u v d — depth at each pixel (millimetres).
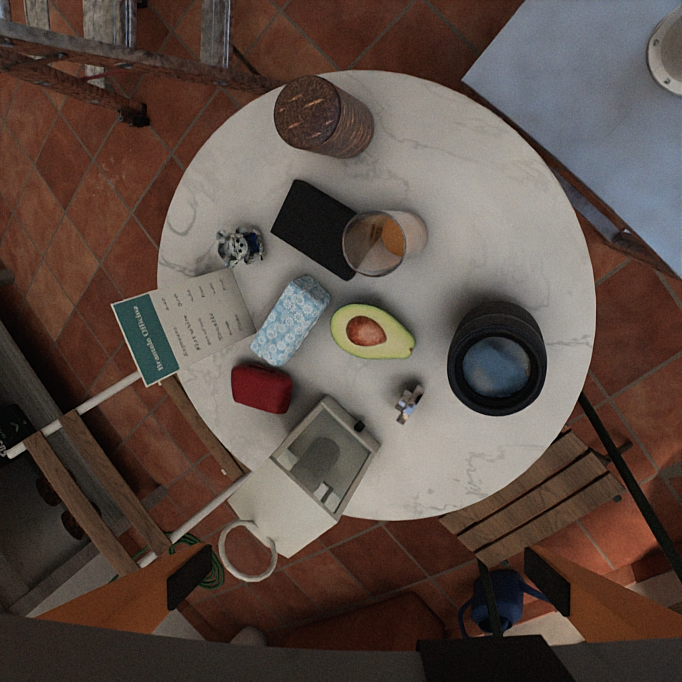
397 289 553
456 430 576
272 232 557
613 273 1084
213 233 626
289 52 1220
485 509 874
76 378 1999
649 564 1214
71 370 1998
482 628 1321
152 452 1926
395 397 594
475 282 516
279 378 619
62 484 882
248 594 1989
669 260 580
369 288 565
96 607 83
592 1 523
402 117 492
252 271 620
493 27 1018
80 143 1602
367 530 1605
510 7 989
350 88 503
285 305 551
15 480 1943
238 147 575
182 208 634
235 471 1095
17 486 1934
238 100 1319
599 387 1174
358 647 1479
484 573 904
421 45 1093
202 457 1810
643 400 1136
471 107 463
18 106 1682
